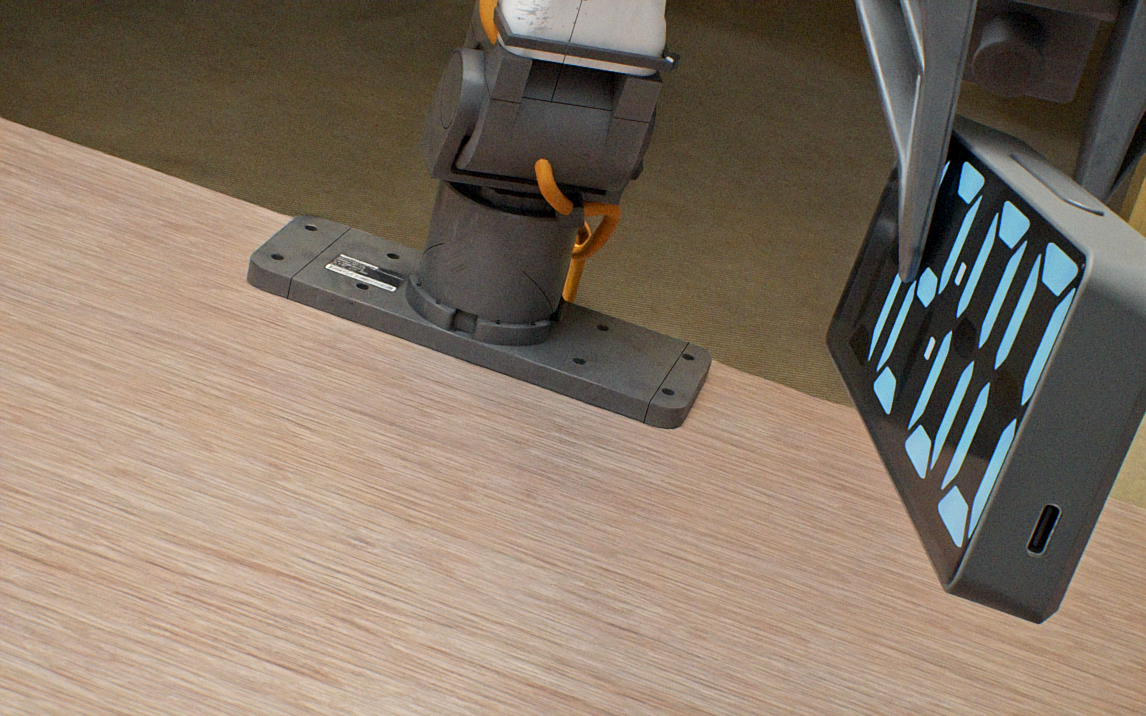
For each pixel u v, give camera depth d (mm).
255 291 968
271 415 875
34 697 684
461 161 914
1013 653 848
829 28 4406
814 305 3151
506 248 938
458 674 749
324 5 3800
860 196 3593
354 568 792
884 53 481
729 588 841
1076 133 4177
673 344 997
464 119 900
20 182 1010
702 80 3927
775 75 4053
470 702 736
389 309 960
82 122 3109
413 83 3564
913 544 906
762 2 4457
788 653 810
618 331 995
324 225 1021
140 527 782
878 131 3908
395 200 3127
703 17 4268
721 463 929
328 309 965
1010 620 870
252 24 3630
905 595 868
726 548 867
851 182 3641
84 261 955
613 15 868
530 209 941
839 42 4336
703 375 976
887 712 791
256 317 946
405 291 979
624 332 996
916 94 476
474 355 954
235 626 743
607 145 901
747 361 2931
